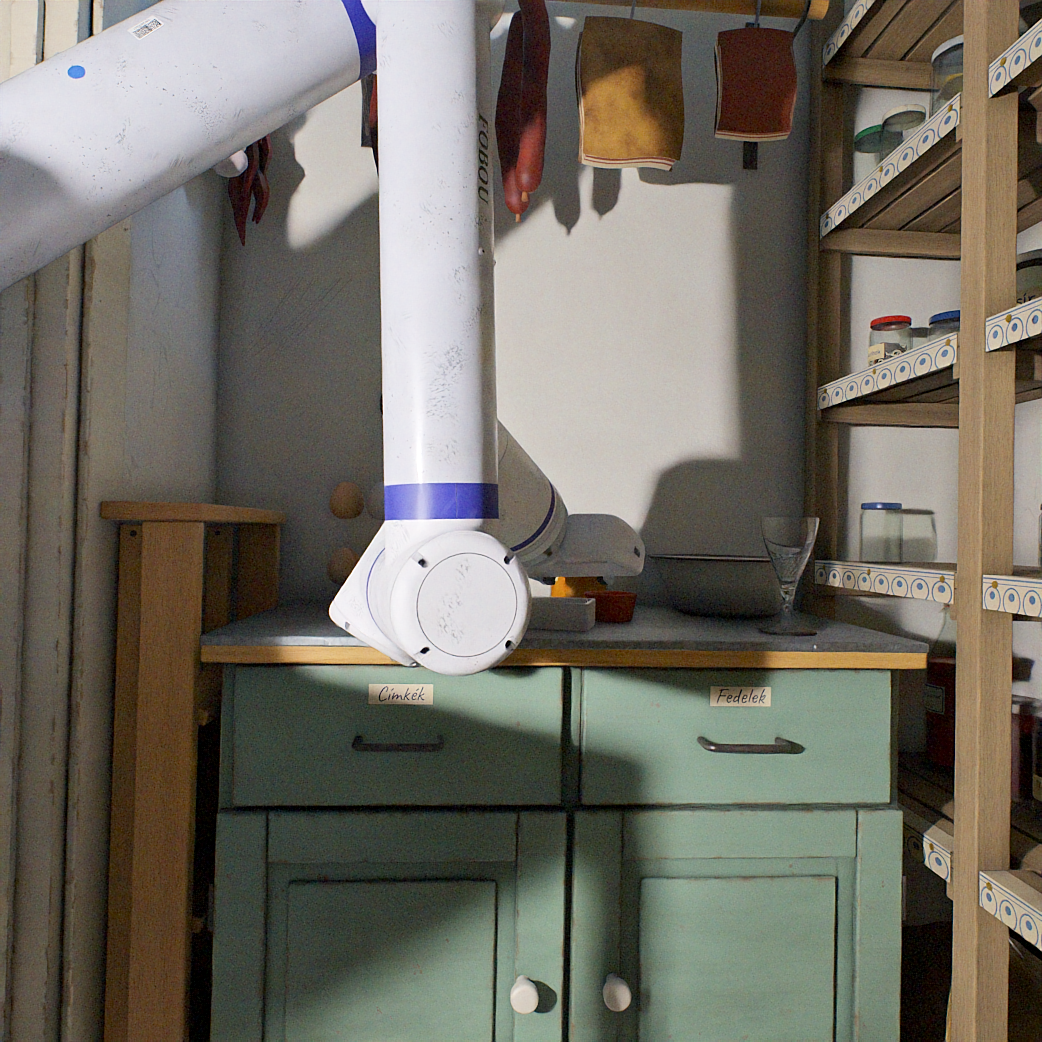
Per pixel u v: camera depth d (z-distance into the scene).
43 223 0.573
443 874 0.831
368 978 0.817
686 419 1.255
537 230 1.242
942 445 1.286
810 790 0.852
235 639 0.792
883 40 1.177
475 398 0.537
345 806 0.833
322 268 1.216
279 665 0.814
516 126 1.060
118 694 0.833
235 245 1.207
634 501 1.247
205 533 1.157
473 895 0.826
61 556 0.752
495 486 0.557
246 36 0.601
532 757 0.831
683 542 1.251
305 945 0.813
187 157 0.618
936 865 0.882
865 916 0.853
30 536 0.749
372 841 0.815
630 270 1.252
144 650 0.807
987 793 0.815
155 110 0.582
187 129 0.602
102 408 0.802
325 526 1.210
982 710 0.816
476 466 0.537
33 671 0.747
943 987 0.997
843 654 0.840
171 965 0.804
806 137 1.277
